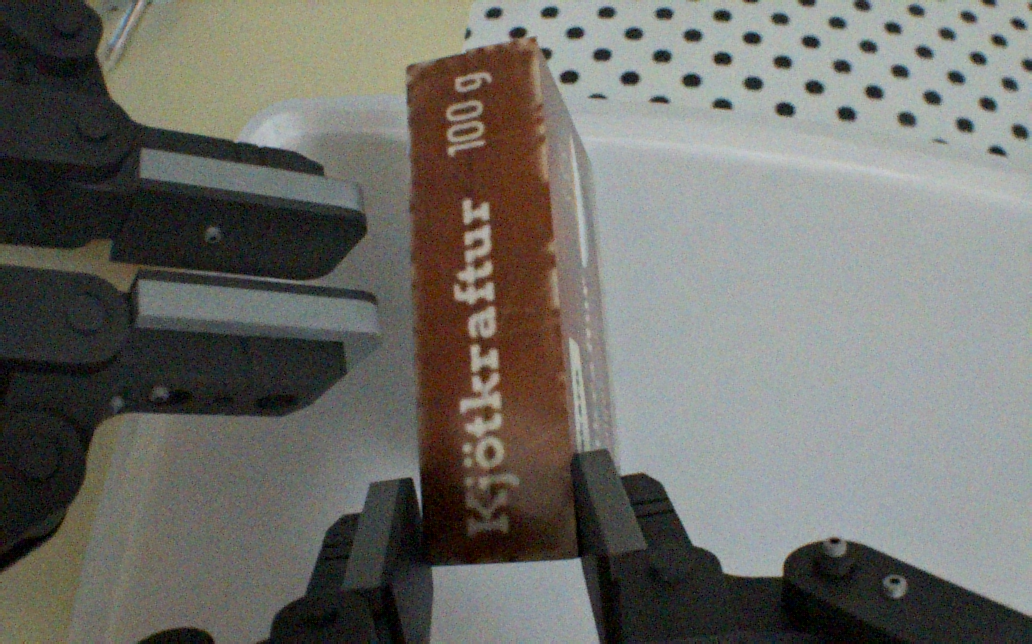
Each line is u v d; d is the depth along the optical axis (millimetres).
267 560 232
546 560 128
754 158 257
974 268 231
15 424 83
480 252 141
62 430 86
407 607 110
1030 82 318
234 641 224
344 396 248
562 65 358
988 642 69
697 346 236
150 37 416
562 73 356
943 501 207
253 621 225
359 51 380
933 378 221
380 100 275
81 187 104
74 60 105
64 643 291
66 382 93
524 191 141
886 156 242
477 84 147
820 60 338
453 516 134
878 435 218
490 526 132
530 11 374
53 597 299
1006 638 69
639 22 361
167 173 108
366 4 393
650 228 253
